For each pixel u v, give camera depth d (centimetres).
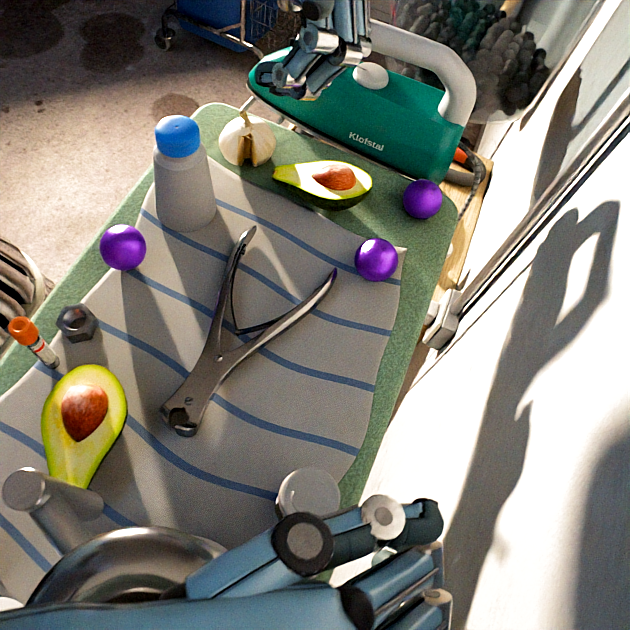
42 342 37.3
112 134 165.5
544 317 51.5
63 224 147.3
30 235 144.0
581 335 41.6
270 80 31.4
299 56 28.9
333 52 29.4
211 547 20.9
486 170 118.8
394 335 47.9
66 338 42.8
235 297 47.1
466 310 88.2
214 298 46.7
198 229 49.4
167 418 38.7
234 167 54.0
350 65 30.2
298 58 29.0
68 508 23.4
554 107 84.6
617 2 70.8
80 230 147.3
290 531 17.3
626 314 35.8
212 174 53.0
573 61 84.0
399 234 53.3
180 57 187.5
